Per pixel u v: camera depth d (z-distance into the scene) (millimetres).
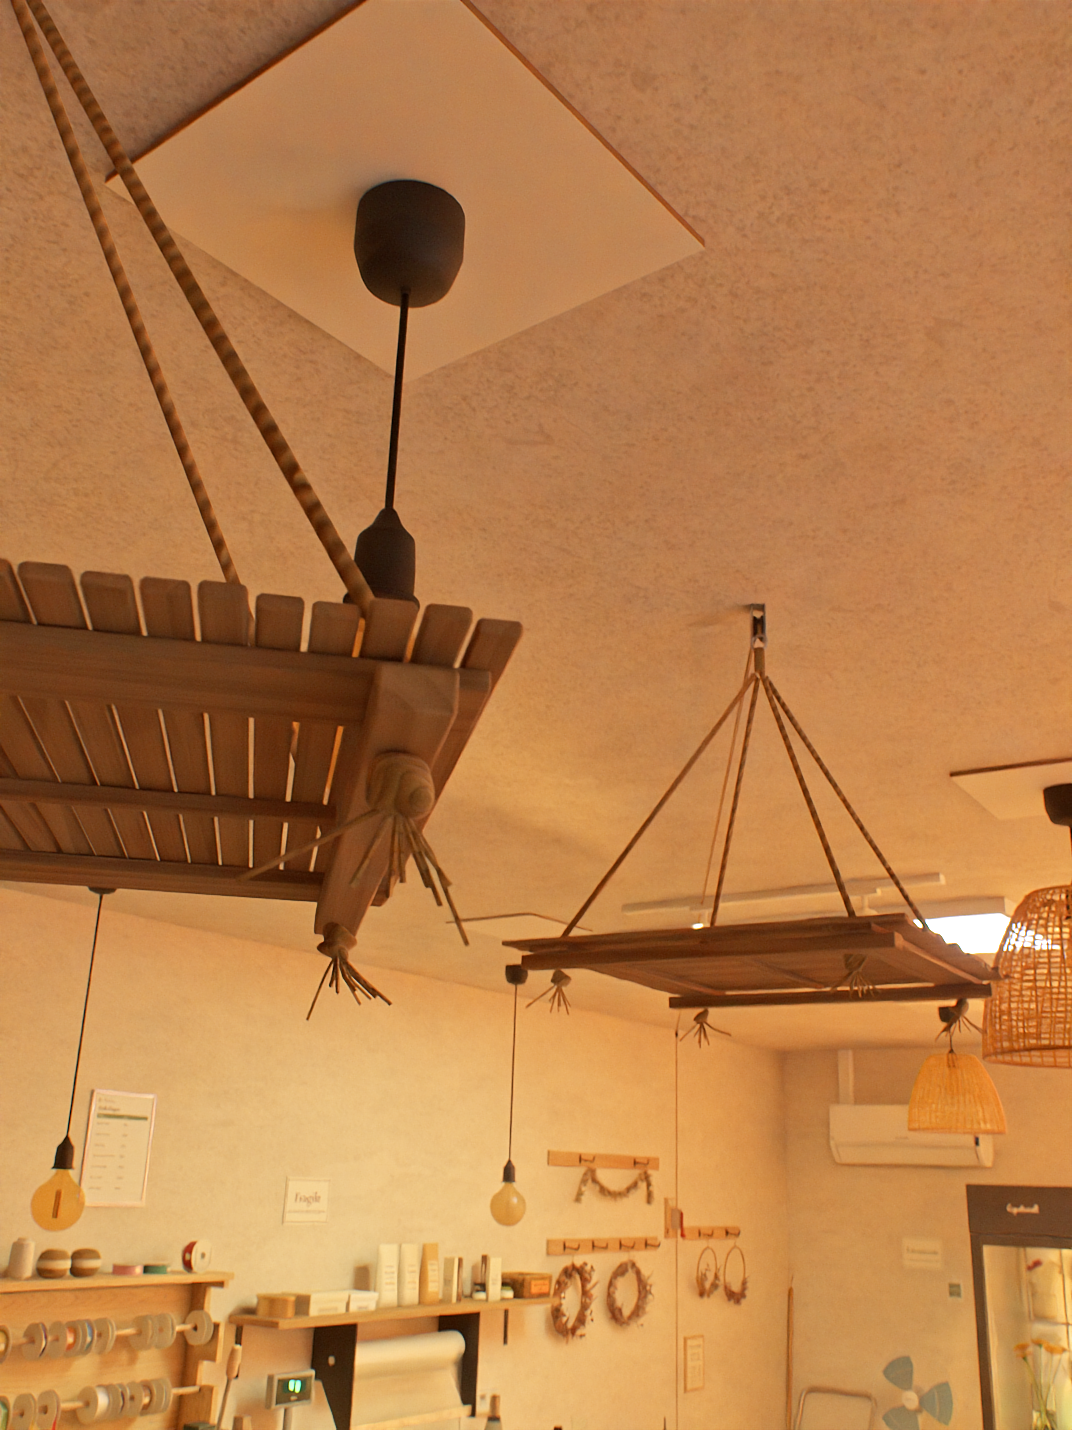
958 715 2152
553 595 1761
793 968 1640
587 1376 5618
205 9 888
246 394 534
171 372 1296
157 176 1027
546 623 1851
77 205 1074
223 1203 4227
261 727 511
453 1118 5194
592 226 1065
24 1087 3734
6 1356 3434
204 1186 4178
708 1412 6339
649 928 4037
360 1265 4664
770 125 969
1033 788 2493
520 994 5594
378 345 1227
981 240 1079
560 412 1341
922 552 1608
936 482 1448
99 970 3996
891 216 1055
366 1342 4468
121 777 584
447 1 865
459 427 1374
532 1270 5436
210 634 424
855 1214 7110
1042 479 1435
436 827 2956
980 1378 5841
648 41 901
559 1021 5876
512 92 936
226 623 415
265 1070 4459
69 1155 3219
